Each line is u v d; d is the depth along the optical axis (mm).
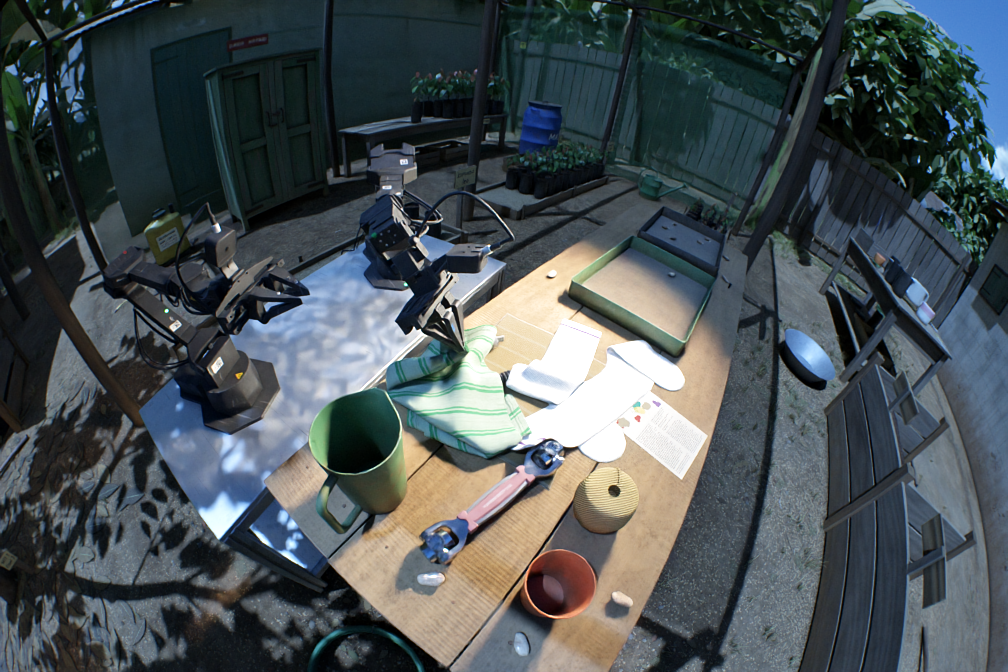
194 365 521
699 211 3146
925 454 1623
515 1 8826
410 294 957
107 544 728
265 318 430
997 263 1383
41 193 1871
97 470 899
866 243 2169
